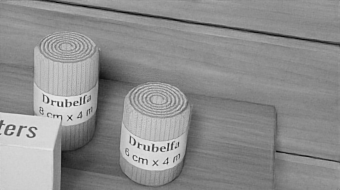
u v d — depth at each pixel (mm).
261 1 572
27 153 404
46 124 419
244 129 585
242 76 608
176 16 592
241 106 611
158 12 593
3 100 596
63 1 605
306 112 614
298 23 575
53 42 528
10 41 633
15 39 631
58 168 431
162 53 611
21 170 410
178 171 526
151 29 602
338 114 609
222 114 600
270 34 592
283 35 586
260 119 598
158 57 614
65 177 525
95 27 610
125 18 603
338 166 637
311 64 591
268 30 583
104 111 593
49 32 621
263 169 546
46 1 614
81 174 529
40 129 415
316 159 640
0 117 421
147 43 609
